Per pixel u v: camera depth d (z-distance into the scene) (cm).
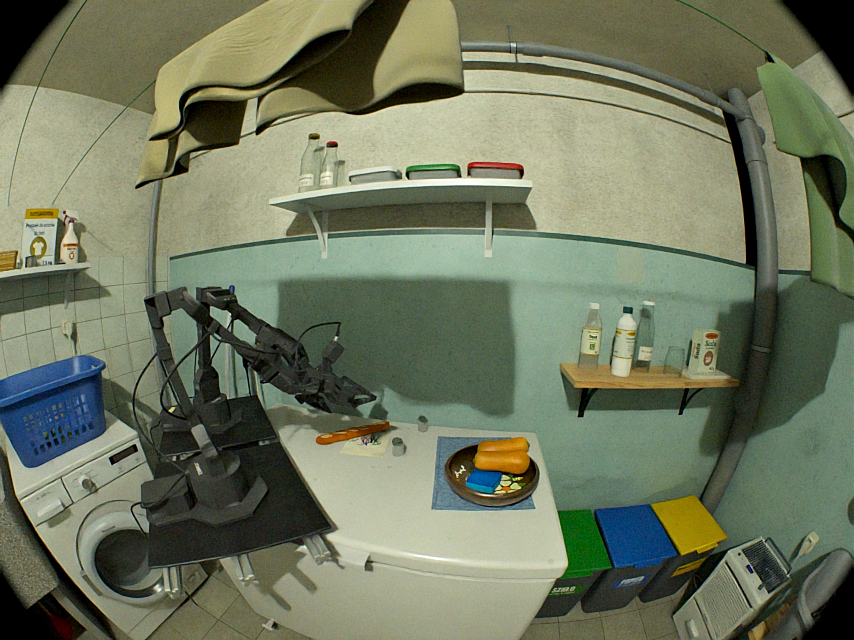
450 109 90.2
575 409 99.9
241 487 49.5
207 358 78.6
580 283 92.8
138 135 83.5
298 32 19.8
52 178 41.8
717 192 72.9
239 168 110.1
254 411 93.3
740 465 75.3
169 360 40.4
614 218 86.3
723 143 66.4
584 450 101.6
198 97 20.6
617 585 70.0
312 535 45.0
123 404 98.8
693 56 46.0
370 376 113.0
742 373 81.4
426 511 58.0
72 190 56.1
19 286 36.6
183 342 133.9
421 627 51.2
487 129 89.4
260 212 111.2
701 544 60.8
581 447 101.7
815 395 38.4
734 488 74.3
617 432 97.9
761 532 45.2
